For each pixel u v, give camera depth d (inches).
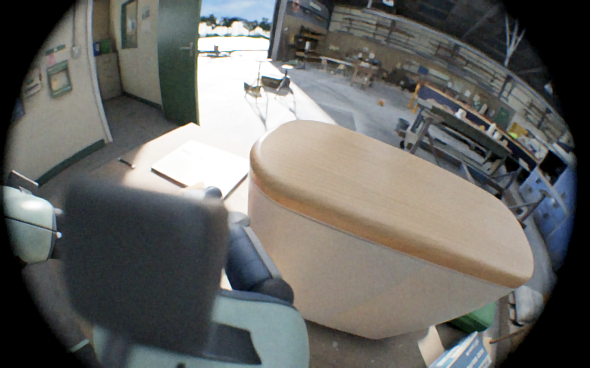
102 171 19.76
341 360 10.06
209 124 92.24
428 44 321.50
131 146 69.93
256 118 104.31
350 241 5.24
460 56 282.07
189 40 55.25
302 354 2.07
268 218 6.18
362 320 9.03
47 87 30.75
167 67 69.31
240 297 2.49
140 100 108.41
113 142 70.24
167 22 54.62
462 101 326.35
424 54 313.61
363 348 10.80
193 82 66.11
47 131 38.27
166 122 89.23
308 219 5.36
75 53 34.00
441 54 318.54
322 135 7.62
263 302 2.47
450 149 107.17
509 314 28.11
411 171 6.78
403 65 379.36
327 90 185.27
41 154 38.49
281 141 6.74
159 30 59.12
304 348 2.18
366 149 7.39
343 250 5.60
